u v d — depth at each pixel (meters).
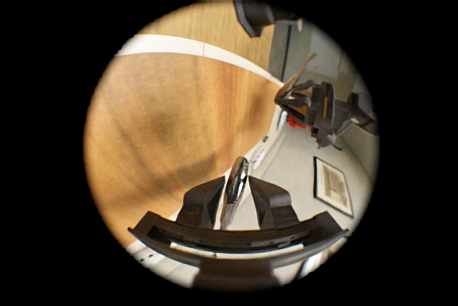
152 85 0.057
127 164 0.063
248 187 0.540
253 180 0.105
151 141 0.080
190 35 0.103
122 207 0.062
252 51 0.247
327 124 0.085
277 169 0.691
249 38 0.201
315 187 0.523
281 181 0.597
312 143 1.114
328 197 0.439
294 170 0.685
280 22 0.994
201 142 0.145
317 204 0.423
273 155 0.807
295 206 0.438
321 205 0.411
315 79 2.017
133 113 0.055
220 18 0.106
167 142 0.097
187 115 0.104
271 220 0.051
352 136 1.194
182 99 0.089
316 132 0.110
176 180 0.133
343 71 1.167
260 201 0.093
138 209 0.084
